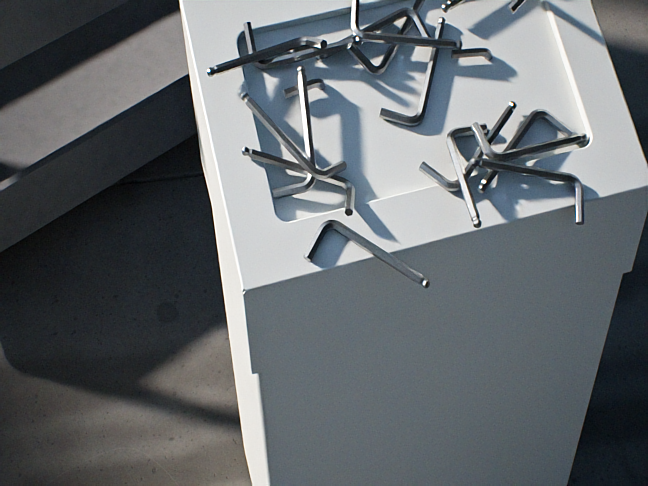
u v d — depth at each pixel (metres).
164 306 1.448
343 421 0.943
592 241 0.862
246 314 0.803
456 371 0.939
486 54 0.859
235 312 0.970
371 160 0.832
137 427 1.342
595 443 1.314
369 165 0.830
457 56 0.856
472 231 0.812
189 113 1.498
